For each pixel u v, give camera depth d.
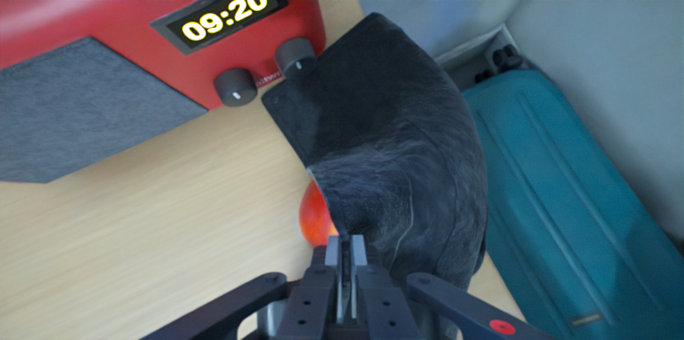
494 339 0.100
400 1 0.692
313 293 0.109
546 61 0.956
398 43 0.279
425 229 0.204
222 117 0.303
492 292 0.257
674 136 0.740
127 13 0.166
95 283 0.295
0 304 0.301
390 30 0.282
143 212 0.299
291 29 0.223
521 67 1.040
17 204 0.313
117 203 0.303
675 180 0.784
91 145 0.252
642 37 0.708
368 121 0.275
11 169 0.244
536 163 0.861
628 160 0.862
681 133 0.725
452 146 0.232
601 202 0.834
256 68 0.247
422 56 0.276
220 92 0.235
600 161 0.846
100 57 0.179
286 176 0.289
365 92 0.281
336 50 0.293
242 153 0.296
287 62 0.230
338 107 0.284
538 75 0.893
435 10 0.791
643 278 0.802
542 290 0.817
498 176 0.866
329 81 0.291
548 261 0.828
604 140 0.896
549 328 0.810
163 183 0.301
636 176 0.864
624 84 0.780
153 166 0.304
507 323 0.104
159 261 0.291
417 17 0.782
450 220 0.211
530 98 0.885
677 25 0.651
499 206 0.856
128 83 0.205
